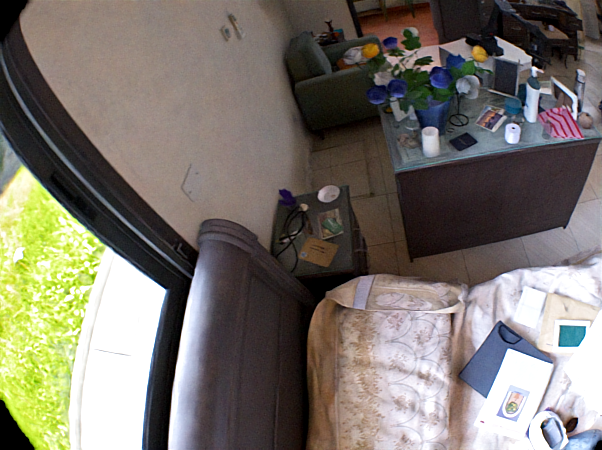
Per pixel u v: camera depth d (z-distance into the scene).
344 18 2.925
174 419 0.561
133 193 0.697
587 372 0.620
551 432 0.588
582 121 0.967
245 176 1.375
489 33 1.391
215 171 1.131
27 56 0.332
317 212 1.502
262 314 0.926
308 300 1.249
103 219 0.649
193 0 1.065
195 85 1.059
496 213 1.412
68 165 0.514
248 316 0.857
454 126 1.263
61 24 0.421
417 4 4.331
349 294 1.098
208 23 1.193
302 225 1.441
